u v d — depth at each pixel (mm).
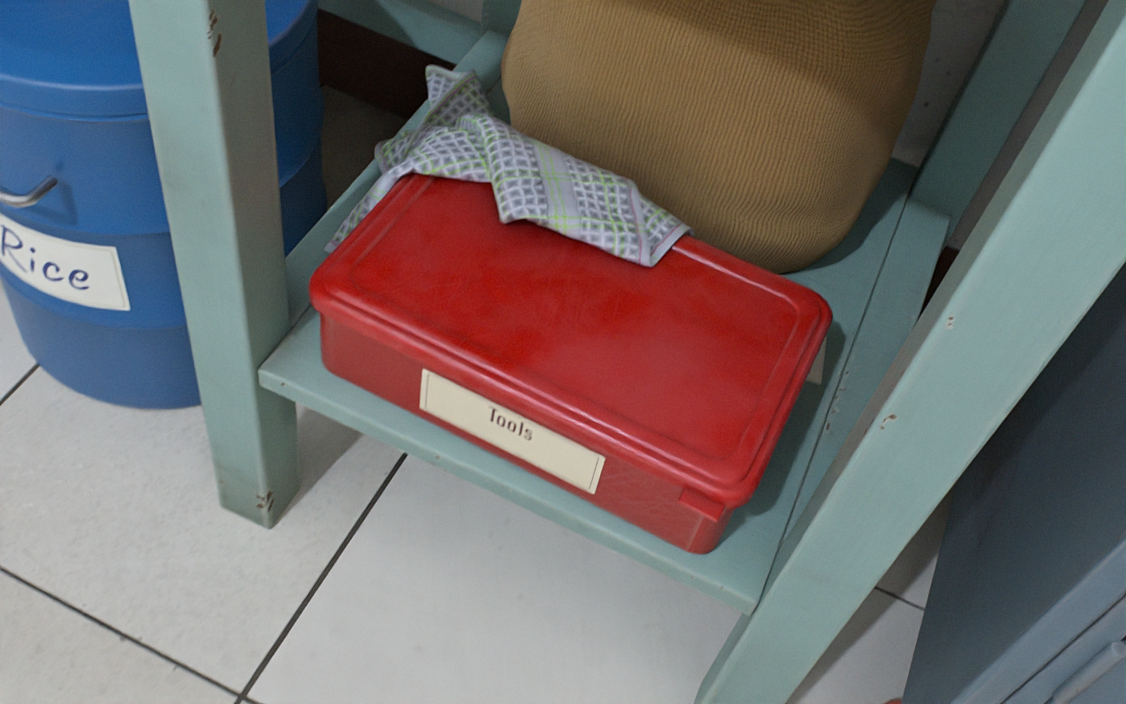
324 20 1131
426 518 887
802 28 665
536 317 666
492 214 714
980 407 474
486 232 703
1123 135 367
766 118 701
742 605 667
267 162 612
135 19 524
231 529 858
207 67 527
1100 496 540
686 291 697
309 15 747
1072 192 389
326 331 681
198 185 593
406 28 1013
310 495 885
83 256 769
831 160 723
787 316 696
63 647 783
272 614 820
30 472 863
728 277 710
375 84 1163
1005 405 468
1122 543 490
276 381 711
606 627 852
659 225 721
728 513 634
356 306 651
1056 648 556
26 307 849
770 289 706
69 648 783
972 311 441
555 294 679
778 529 692
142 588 819
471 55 938
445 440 697
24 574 812
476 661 820
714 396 648
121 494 863
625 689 824
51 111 670
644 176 770
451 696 802
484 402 655
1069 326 428
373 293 659
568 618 852
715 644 856
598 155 769
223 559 842
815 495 612
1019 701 600
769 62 675
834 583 604
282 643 808
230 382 725
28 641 782
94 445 885
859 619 888
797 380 665
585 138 764
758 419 639
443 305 661
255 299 668
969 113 837
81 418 899
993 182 949
